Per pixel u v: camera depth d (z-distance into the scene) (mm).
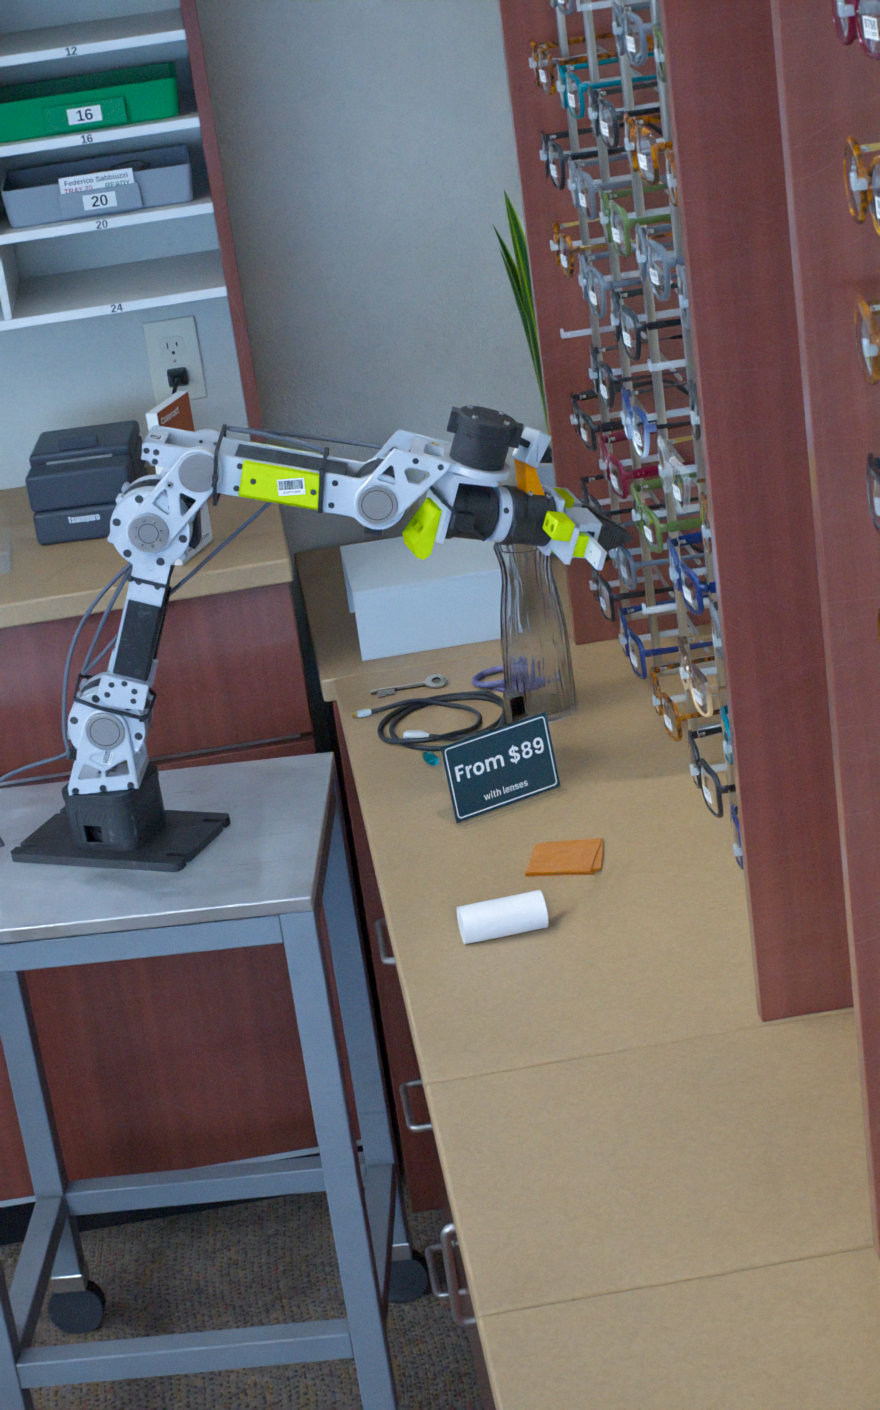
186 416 3173
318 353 3600
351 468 2738
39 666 3175
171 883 2762
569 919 2509
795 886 2233
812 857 2226
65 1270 3271
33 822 2964
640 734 2907
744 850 2221
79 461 3312
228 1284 3373
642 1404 1807
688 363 2379
